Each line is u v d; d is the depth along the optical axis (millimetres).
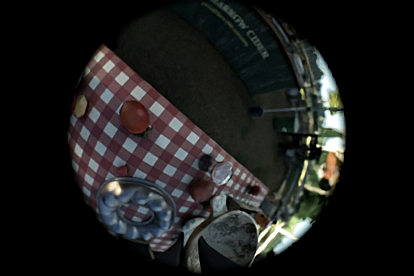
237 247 90
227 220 113
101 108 141
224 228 112
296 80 822
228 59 1267
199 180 283
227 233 109
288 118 1827
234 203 319
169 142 230
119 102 162
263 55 895
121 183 164
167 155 230
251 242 87
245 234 101
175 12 747
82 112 104
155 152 215
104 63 120
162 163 225
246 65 1186
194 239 63
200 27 936
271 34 593
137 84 177
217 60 1261
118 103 161
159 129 215
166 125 222
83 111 106
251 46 882
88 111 122
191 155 262
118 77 150
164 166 228
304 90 2887
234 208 303
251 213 367
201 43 1098
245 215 101
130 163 187
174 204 242
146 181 203
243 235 102
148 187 198
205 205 283
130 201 159
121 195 143
